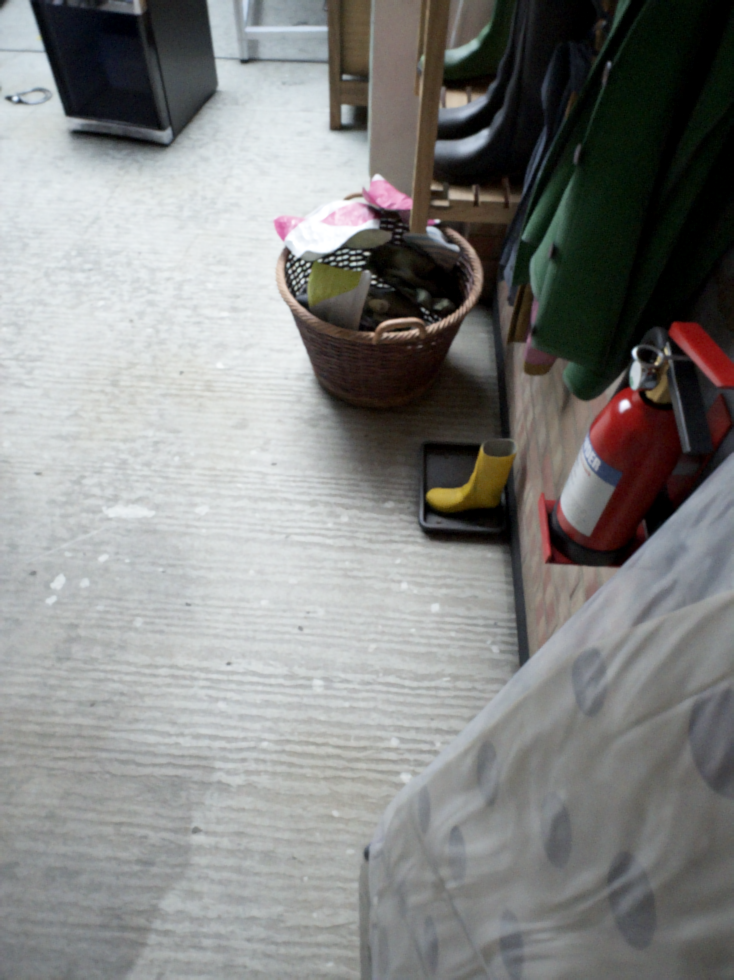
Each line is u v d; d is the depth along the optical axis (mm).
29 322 2072
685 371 588
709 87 538
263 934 1177
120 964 1147
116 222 2378
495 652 1486
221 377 1951
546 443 1353
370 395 1828
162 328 2066
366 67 2623
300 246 1662
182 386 1928
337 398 1906
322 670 1455
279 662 1464
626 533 755
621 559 810
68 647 1473
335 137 2742
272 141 2715
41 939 1164
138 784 1315
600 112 587
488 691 1436
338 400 1908
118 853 1245
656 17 528
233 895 1210
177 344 2027
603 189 626
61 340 2028
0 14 3406
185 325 2076
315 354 1770
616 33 608
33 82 2980
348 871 1236
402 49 1810
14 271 2213
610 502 710
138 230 2353
